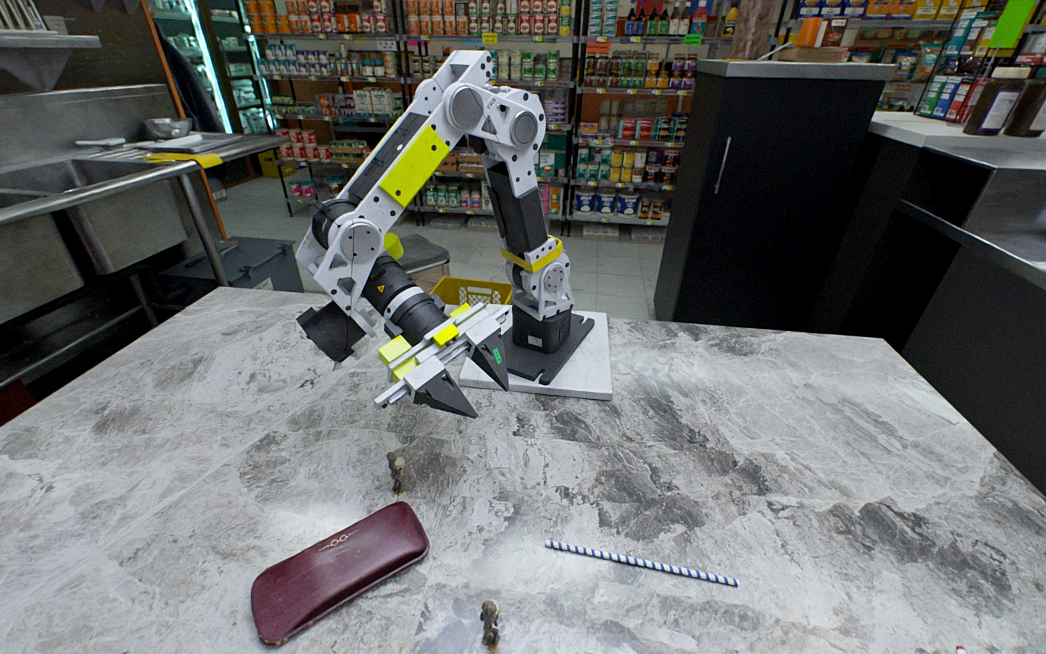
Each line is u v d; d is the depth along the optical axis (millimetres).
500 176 580
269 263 2376
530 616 420
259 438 607
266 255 2367
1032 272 977
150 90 2156
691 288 1912
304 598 413
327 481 548
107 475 552
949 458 590
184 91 2407
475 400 677
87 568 454
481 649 396
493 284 2327
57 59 1708
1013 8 1338
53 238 1362
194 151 1886
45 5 1762
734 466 575
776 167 1619
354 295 485
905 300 1586
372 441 605
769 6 1604
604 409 664
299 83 5254
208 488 538
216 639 401
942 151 1262
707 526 502
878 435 624
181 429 620
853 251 1635
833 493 541
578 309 2591
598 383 689
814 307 1868
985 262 1094
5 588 437
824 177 1610
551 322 704
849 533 496
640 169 3256
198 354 771
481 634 407
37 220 1316
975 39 1507
